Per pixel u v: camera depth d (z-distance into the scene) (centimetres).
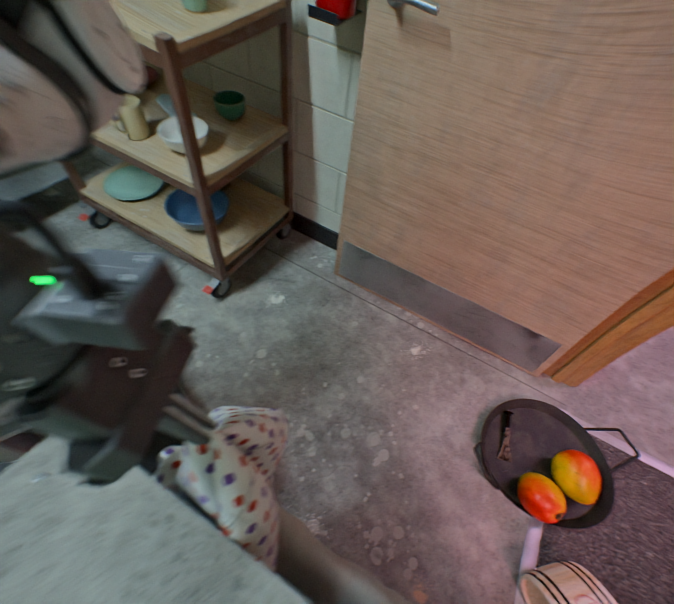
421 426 131.7
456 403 137.6
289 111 130.4
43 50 32.5
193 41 87.7
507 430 131.3
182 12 93.2
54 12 31.4
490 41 83.4
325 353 145.3
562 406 140.1
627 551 116.3
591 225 97.3
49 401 22.5
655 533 120.0
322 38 116.1
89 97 34.0
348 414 132.1
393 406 135.1
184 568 33.8
